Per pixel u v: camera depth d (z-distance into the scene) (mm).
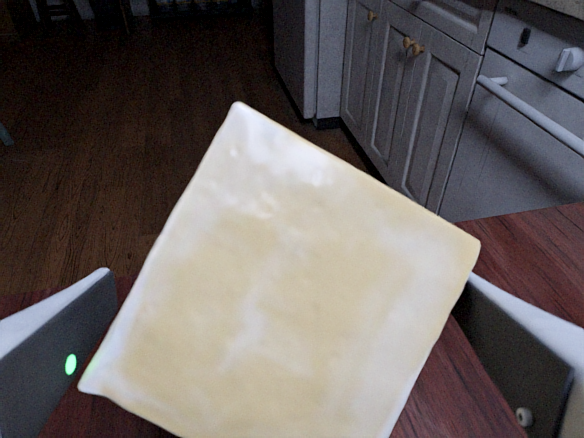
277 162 102
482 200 1080
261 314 104
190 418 105
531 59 846
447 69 1153
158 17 3587
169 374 103
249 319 104
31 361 84
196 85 2661
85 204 1731
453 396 307
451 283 113
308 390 109
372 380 112
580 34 731
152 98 2513
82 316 105
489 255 417
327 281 106
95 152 2043
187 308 102
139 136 2163
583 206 477
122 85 2661
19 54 3096
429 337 114
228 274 103
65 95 2546
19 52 3129
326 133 2187
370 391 112
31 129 2220
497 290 108
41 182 1850
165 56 3062
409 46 1321
